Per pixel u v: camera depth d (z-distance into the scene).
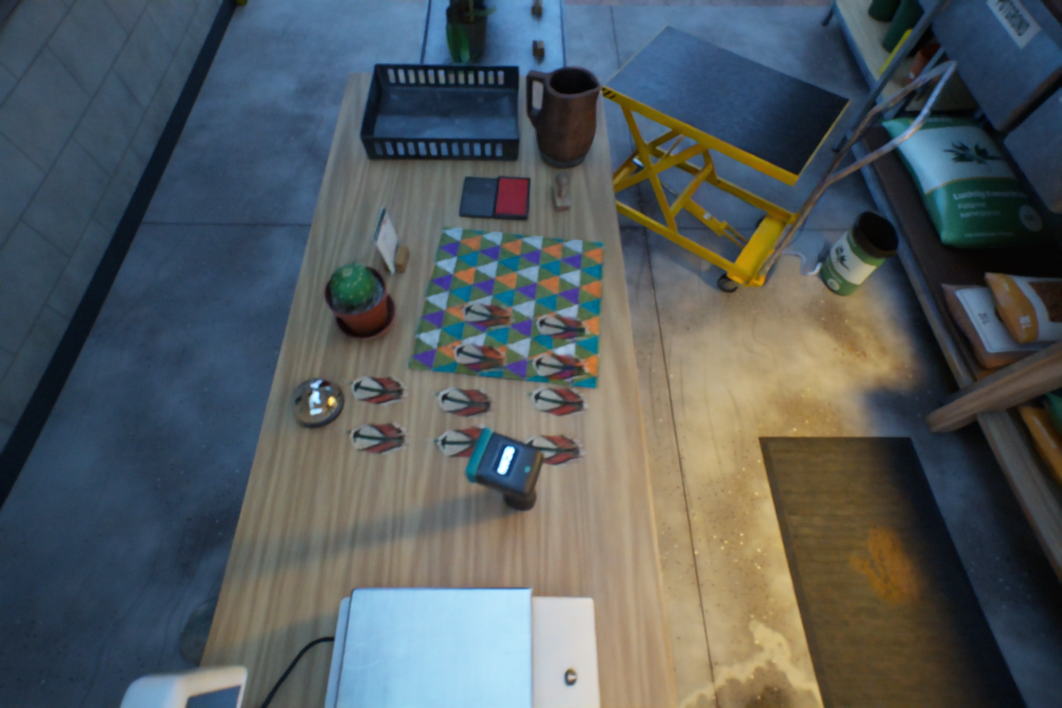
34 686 1.466
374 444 0.846
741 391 1.929
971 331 1.828
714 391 1.927
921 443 1.847
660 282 2.159
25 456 1.750
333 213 1.083
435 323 0.955
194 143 2.493
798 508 1.717
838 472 1.777
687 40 1.902
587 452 0.849
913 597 1.598
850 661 1.513
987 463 1.818
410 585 0.749
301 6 3.055
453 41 1.472
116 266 2.116
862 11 2.887
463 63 1.498
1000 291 1.795
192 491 1.714
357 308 0.878
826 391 1.936
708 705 1.463
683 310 2.095
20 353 1.731
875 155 1.424
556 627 0.664
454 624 0.634
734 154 1.651
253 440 1.800
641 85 1.772
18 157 1.734
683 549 1.659
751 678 1.496
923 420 1.889
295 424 0.861
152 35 2.348
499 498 0.811
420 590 0.651
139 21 2.274
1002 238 2.003
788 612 1.579
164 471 1.744
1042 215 2.233
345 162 1.155
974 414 1.704
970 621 1.575
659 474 1.774
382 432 0.856
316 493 0.808
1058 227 2.173
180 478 1.733
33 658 1.495
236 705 0.404
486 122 1.222
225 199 2.328
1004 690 1.498
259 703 0.680
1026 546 1.692
